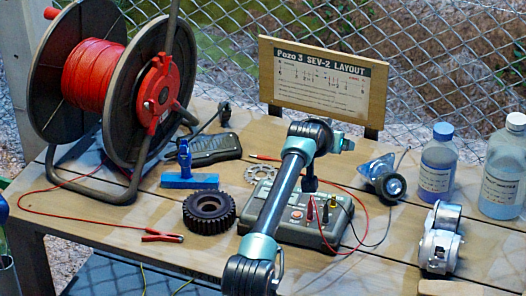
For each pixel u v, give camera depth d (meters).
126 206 2.176
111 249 2.101
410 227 2.121
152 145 2.215
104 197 2.176
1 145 3.262
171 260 2.059
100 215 2.156
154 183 2.228
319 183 2.223
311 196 2.009
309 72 2.273
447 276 2.019
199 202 2.133
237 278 1.443
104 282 2.500
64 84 2.128
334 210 2.083
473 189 2.204
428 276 2.020
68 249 2.921
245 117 2.393
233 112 2.408
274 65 2.298
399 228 2.119
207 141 2.280
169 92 2.144
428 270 1.993
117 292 2.475
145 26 2.025
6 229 2.260
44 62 2.059
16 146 3.258
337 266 2.042
